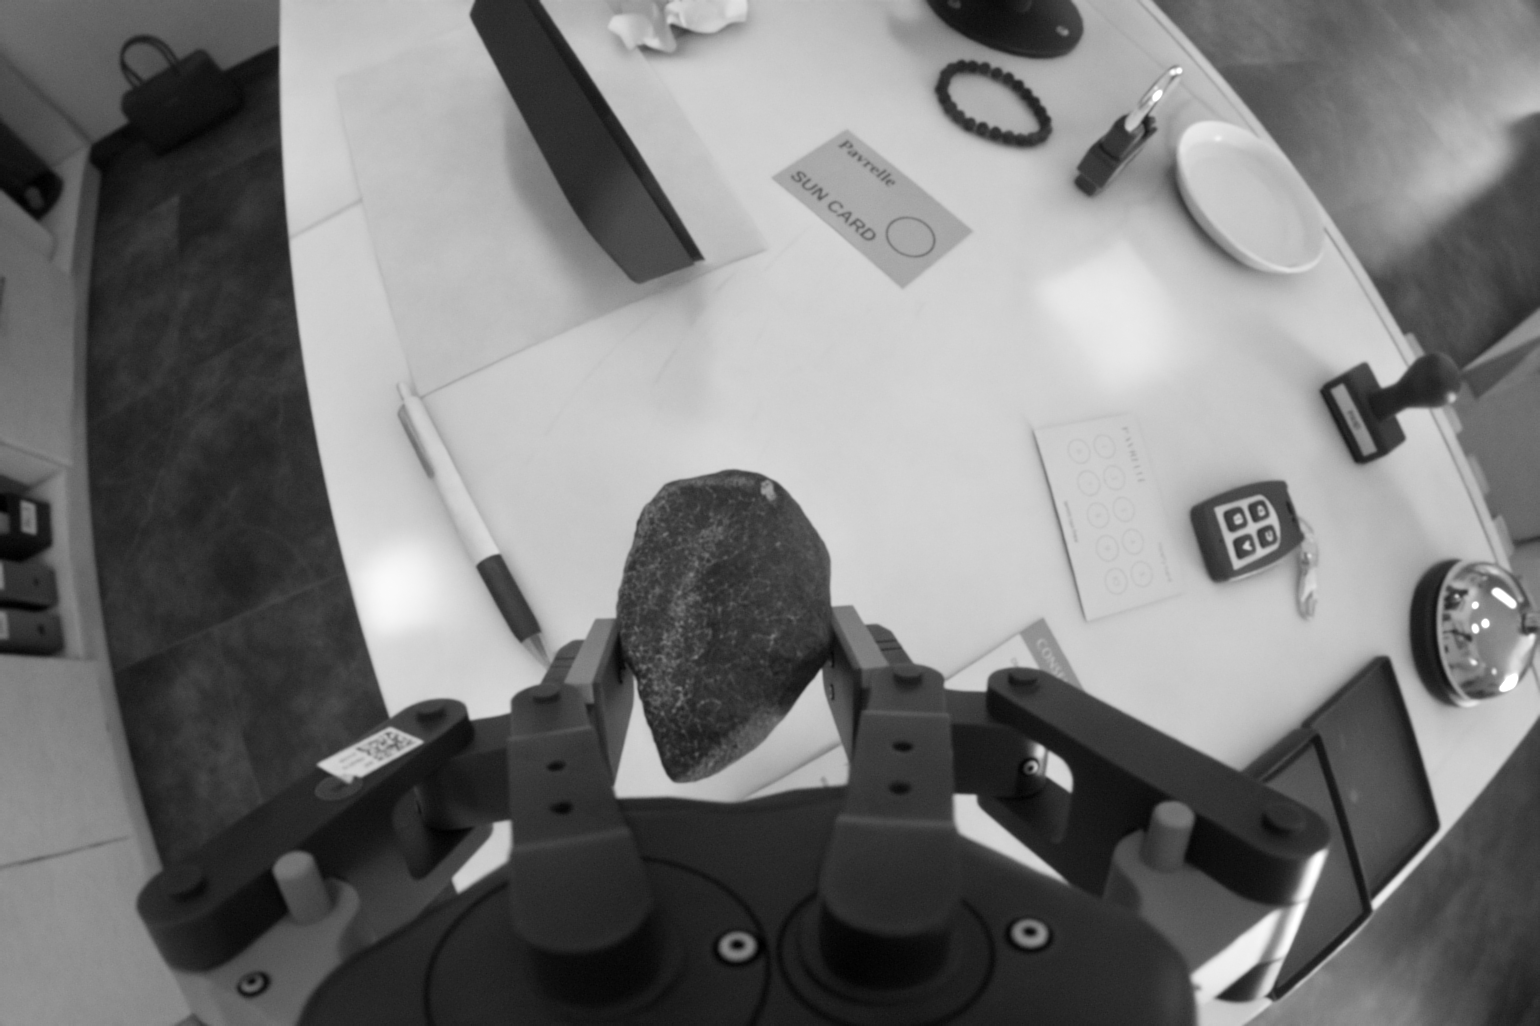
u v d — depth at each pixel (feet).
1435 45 6.329
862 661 0.383
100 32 3.506
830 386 0.910
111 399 3.877
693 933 0.181
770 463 0.877
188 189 4.402
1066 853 0.274
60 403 3.380
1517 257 5.150
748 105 1.045
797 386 0.907
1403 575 0.877
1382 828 0.750
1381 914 3.249
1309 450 0.928
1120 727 0.274
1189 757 0.241
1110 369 0.942
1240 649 0.834
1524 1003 2.943
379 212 0.959
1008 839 0.753
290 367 4.000
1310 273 1.032
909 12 1.143
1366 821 0.754
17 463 3.010
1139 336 0.961
